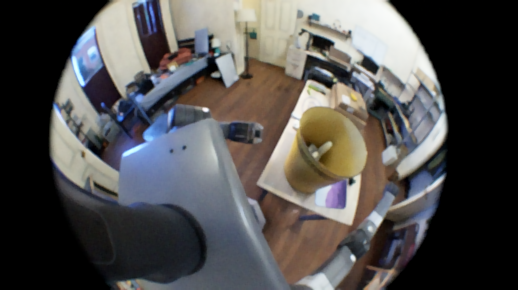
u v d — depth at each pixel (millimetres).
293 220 1076
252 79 2489
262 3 1613
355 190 524
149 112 1627
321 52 2056
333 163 543
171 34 2054
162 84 1643
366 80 1187
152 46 1934
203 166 123
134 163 122
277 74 2655
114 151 1518
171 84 1811
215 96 2161
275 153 675
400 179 1035
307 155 346
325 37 1654
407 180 942
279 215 1116
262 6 1691
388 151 1254
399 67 832
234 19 1507
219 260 73
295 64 2278
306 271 717
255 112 1901
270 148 1550
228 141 1613
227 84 2263
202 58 2116
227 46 2039
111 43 732
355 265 568
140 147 137
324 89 1030
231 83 2334
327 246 853
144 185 107
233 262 73
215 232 88
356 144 390
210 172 120
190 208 99
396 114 1259
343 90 824
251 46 2986
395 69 982
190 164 124
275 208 1159
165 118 1648
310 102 928
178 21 1772
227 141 1613
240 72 2628
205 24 1749
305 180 432
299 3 1345
